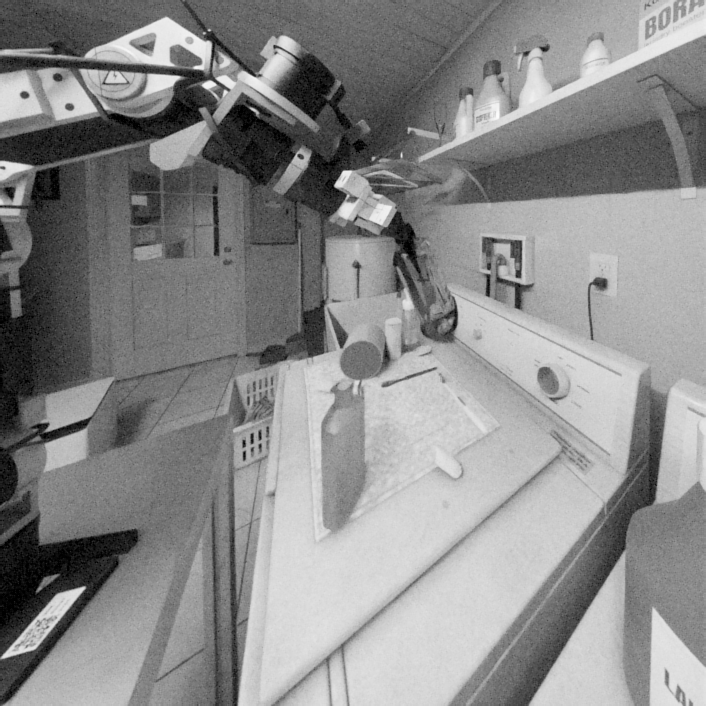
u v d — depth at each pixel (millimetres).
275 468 406
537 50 615
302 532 322
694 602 183
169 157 193
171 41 189
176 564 265
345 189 227
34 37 1182
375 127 2355
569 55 724
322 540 314
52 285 1733
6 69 1440
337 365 679
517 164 899
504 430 478
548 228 790
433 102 1443
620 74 372
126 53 183
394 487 373
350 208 239
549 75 781
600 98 447
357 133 288
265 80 208
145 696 210
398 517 339
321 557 299
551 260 782
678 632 187
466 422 492
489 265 980
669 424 388
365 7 1008
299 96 219
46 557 264
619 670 237
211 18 1066
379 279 1612
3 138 190
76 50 1254
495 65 745
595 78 397
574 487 398
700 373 494
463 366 682
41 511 313
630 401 434
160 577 256
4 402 227
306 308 2584
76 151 230
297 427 483
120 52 182
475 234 1116
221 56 194
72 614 228
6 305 230
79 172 1783
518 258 846
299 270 2460
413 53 1290
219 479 436
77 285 1791
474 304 831
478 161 952
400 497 363
